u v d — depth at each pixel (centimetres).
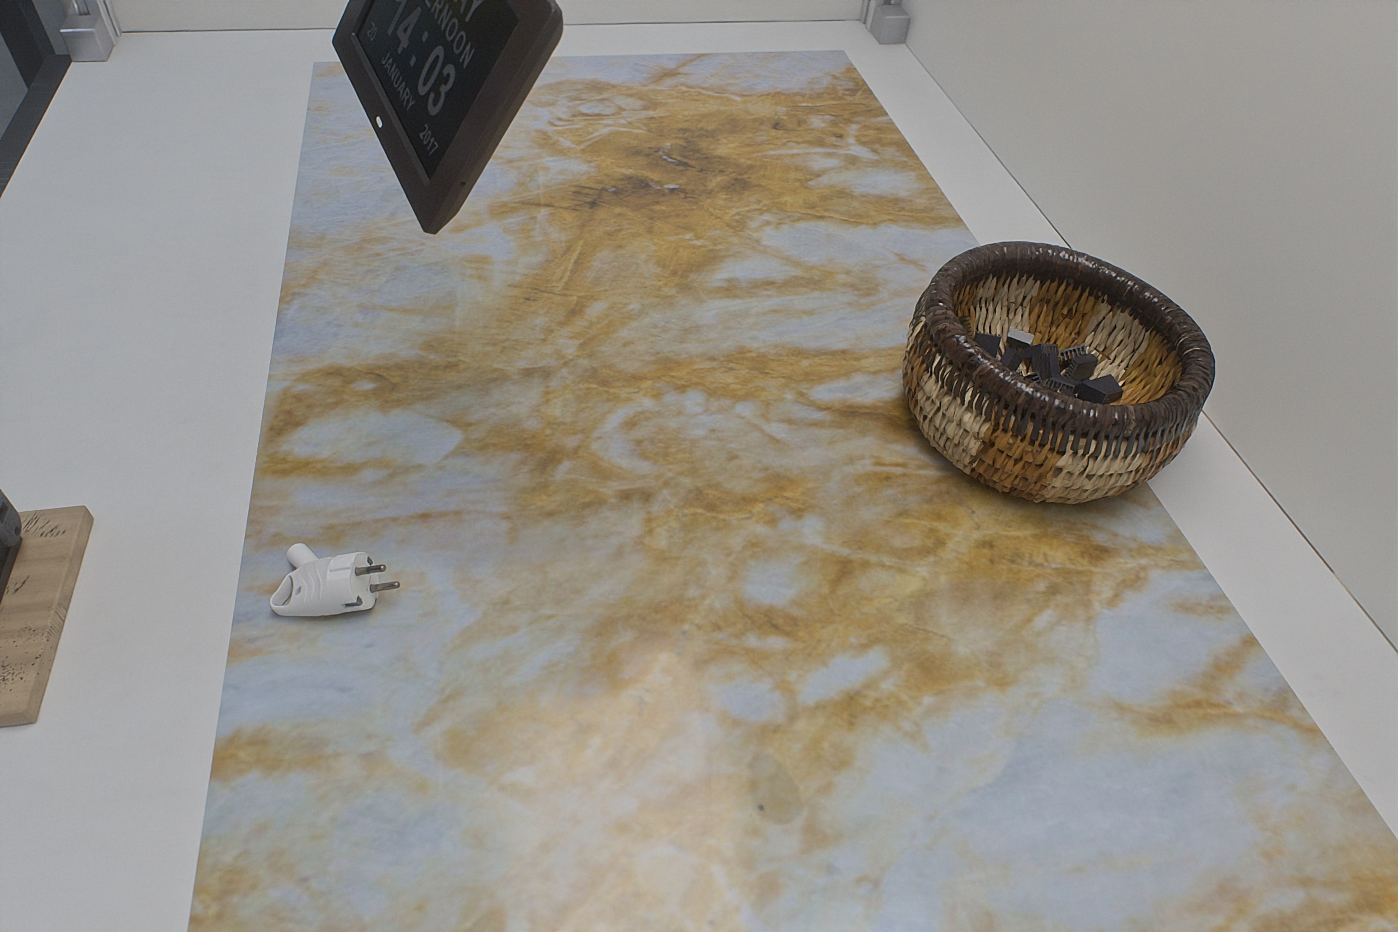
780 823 51.4
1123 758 55.4
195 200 88.0
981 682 58.3
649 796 51.9
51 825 48.8
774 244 89.5
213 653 56.1
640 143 100.8
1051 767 54.7
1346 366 63.7
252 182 90.7
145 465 65.7
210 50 108.8
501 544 63.0
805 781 53.1
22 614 55.3
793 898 48.7
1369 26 59.4
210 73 105.0
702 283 84.5
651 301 82.2
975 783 53.7
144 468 65.5
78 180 88.9
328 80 105.6
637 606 60.4
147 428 68.1
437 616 58.8
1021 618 61.8
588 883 48.5
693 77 112.4
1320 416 66.2
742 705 56.1
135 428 68.0
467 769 52.2
